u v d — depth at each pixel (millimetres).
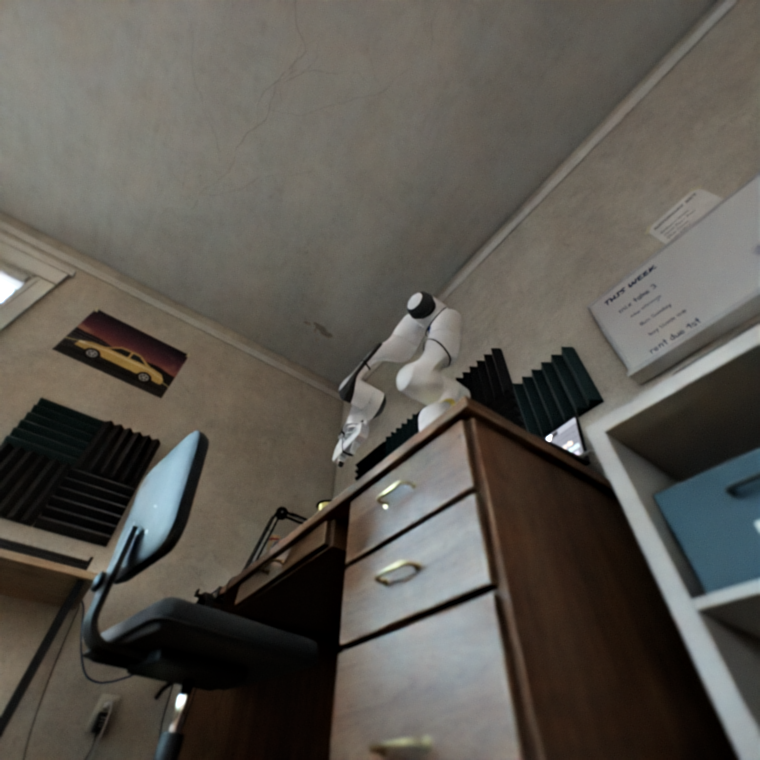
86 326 2528
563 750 483
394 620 733
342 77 2138
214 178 2498
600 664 613
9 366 2130
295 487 2699
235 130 2321
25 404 2064
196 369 2817
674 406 833
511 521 703
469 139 2304
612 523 929
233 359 3074
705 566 666
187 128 2324
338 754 693
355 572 905
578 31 1979
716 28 1806
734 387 793
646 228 1608
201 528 2193
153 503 1149
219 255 2833
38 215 2694
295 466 2803
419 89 2159
